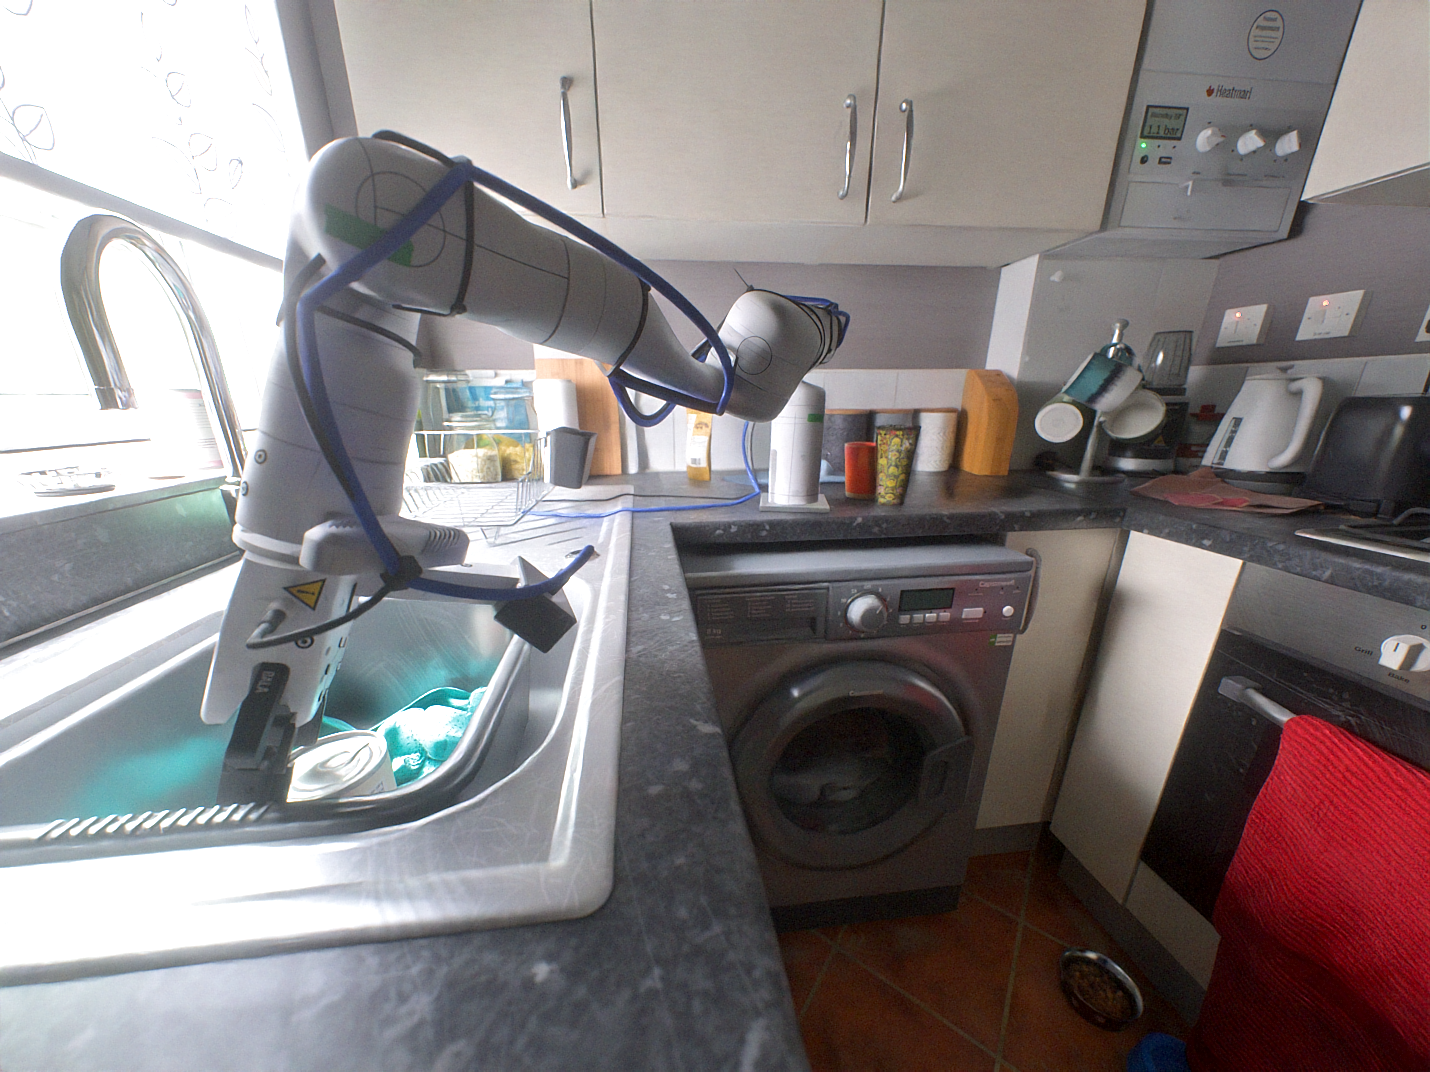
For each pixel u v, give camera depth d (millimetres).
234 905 198
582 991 172
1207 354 1281
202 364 524
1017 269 1257
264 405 253
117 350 392
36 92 491
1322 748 604
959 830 1007
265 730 253
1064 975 936
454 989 173
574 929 192
